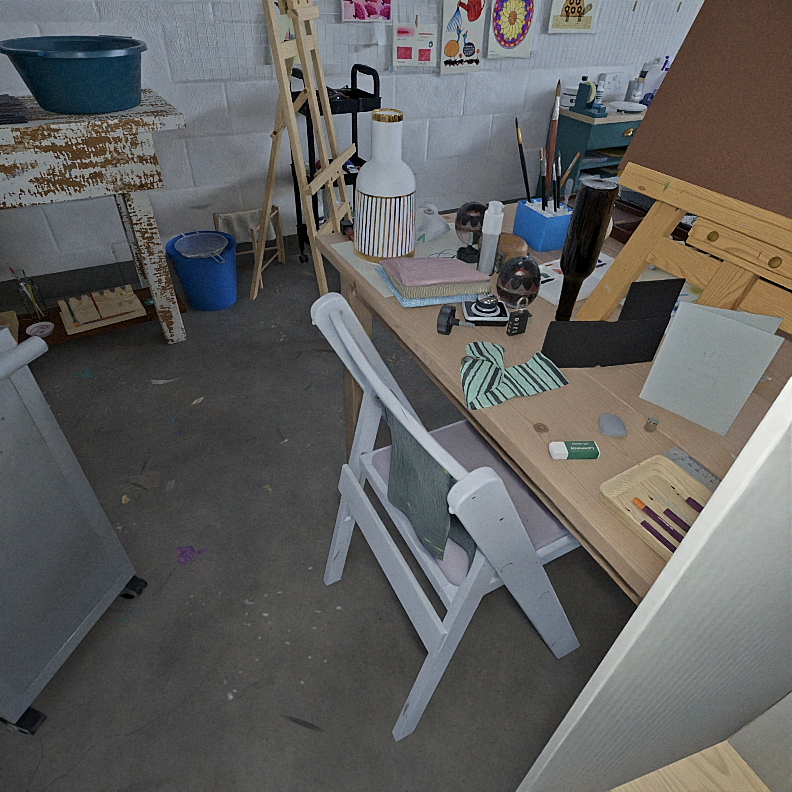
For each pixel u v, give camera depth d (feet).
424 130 8.675
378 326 7.253
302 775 3.211
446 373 2.474
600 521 1.829
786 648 0.791
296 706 3.508
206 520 4.642
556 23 8.558
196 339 6.840
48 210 6.868
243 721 3.427
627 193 4.379
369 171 3.044
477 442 3.452
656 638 0.541
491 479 1.771
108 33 6.117
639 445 2.135
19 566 2.919
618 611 4.119
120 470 5.055
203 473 5.065
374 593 4.161
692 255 2.407
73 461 3.112
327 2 6.964
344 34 7.218
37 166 4.906
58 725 3.370
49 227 6.997
